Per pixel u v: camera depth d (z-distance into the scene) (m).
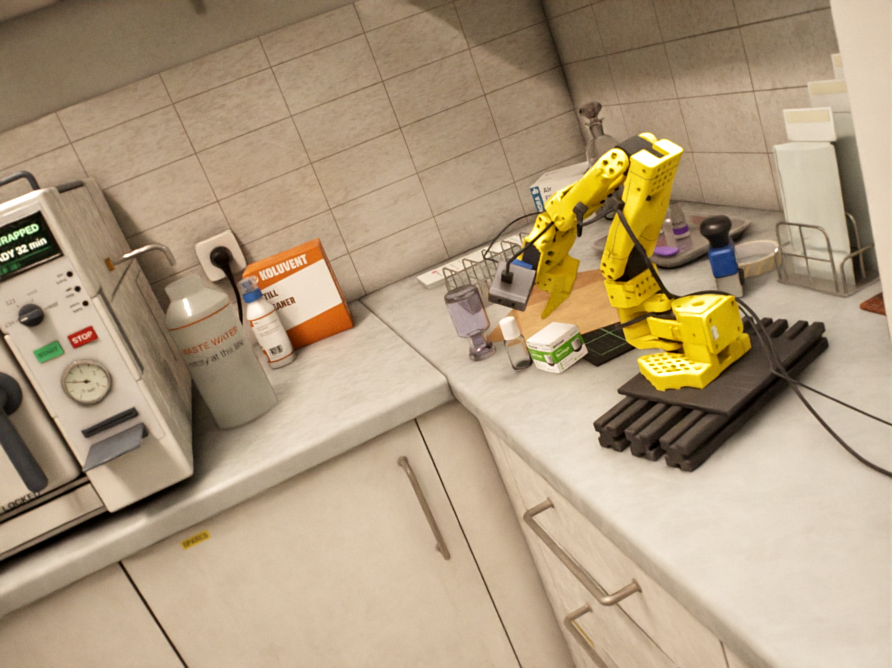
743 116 1.207
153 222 1.479
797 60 1.051
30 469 0.910
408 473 1.081
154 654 1.062
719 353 0.767
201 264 1.493
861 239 0.926
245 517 1.059
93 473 0.984
